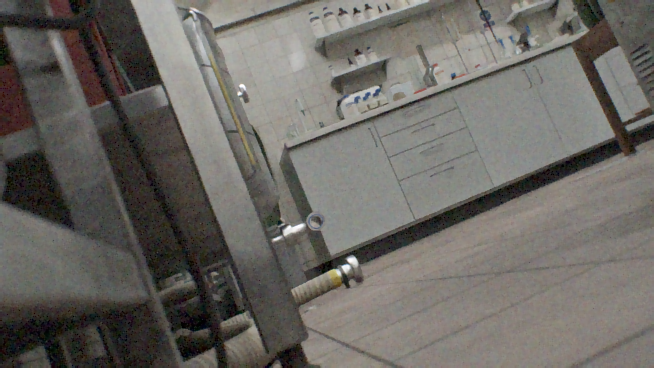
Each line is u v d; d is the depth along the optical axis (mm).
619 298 384
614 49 4496
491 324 467
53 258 196
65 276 202
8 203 645
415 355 471
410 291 964
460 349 428
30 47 384
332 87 4787
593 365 283
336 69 4821
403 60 4923
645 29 2557
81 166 374
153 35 572
